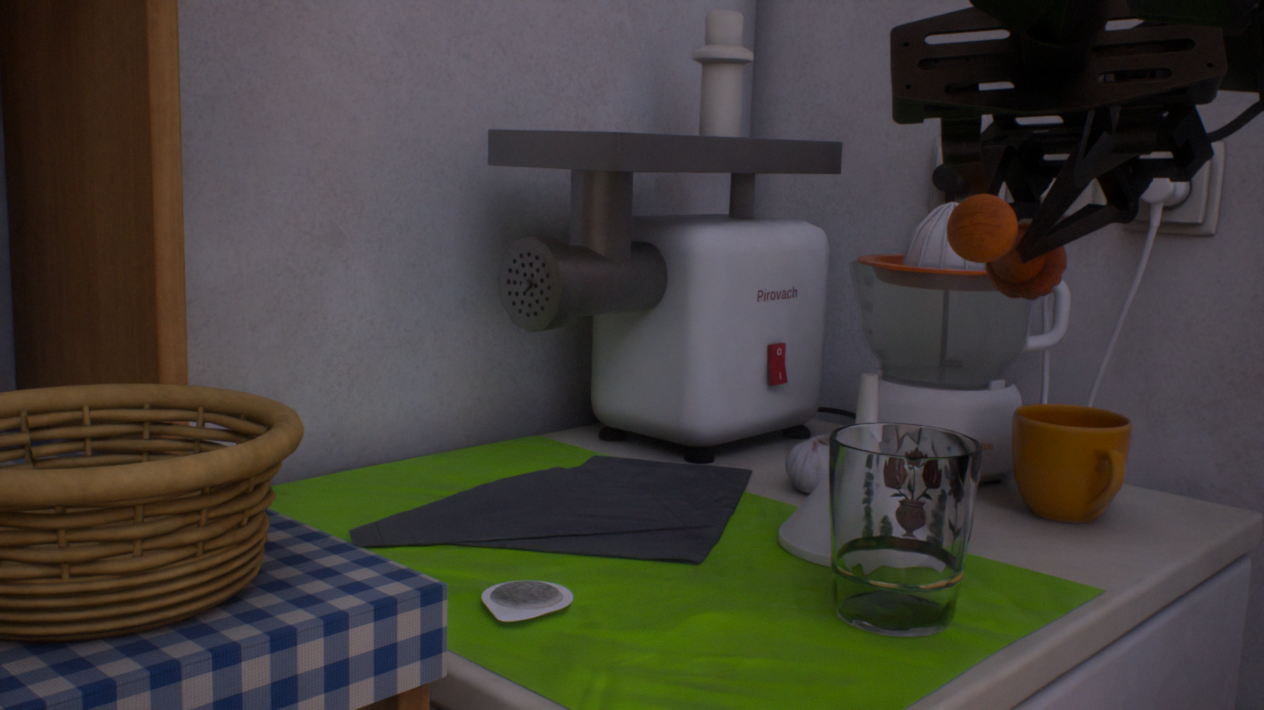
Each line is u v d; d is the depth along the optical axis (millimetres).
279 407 568
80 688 444
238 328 975
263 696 497
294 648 505
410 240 1085
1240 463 1077
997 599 787
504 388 1189
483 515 906
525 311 1018
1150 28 576
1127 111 589
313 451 1041
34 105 785
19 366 846
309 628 509
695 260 1070
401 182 1069
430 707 688
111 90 708
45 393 588
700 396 1086
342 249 1035
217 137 940
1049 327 1185
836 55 1321
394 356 1089
